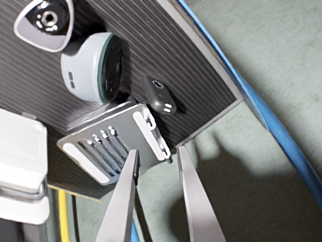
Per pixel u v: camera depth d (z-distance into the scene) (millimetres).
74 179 470
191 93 391
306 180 313
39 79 284
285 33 571
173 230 541
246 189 477
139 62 319
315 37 501
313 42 501
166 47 313
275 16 617
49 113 330
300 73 500
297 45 532
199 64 351
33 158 261
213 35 755
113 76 274
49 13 168
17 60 252
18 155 247
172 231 541
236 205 475
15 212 225
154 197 623
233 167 521
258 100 430
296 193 401
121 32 277
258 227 420
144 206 629
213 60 357
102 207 730
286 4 606
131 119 338
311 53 496
